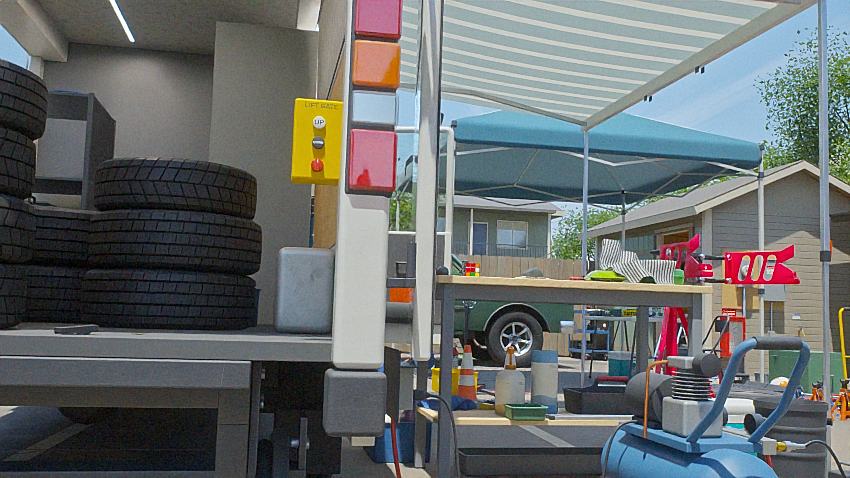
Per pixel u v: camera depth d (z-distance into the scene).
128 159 2.817
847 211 10.929
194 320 2.781
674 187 9.158
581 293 3.365
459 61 5.348
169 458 3.708
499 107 6.327
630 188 10.254
